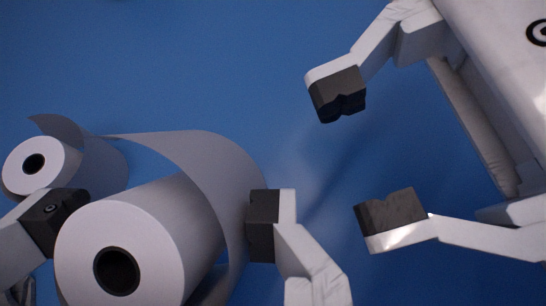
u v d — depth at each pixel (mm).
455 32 82
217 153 100
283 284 204
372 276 203
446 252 206
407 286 200
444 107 249
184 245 79
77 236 80
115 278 84
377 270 204
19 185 181
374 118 249
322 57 275
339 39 282
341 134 245
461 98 99
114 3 317
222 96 265
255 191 88
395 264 205
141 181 238
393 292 199
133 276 88
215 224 100
